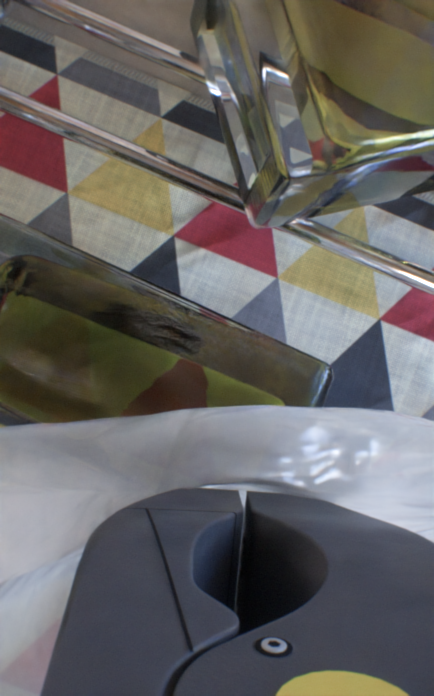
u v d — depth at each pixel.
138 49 0.371
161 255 0.375
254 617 0.196
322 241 0.368
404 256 0.392
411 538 0.180
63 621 0.139
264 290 0.379
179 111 0.388
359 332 0.382
